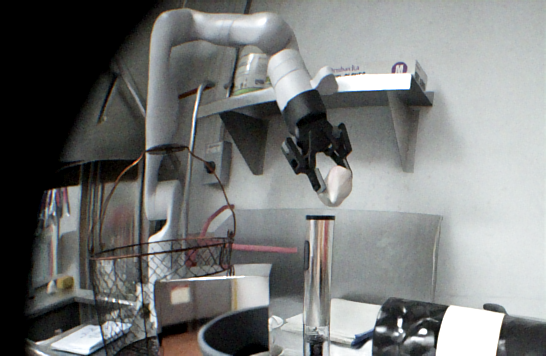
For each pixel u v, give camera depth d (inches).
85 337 23.74
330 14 36.44
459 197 40.71
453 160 39.80
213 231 45.26
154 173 27.39
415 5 35.34
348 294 43.15
